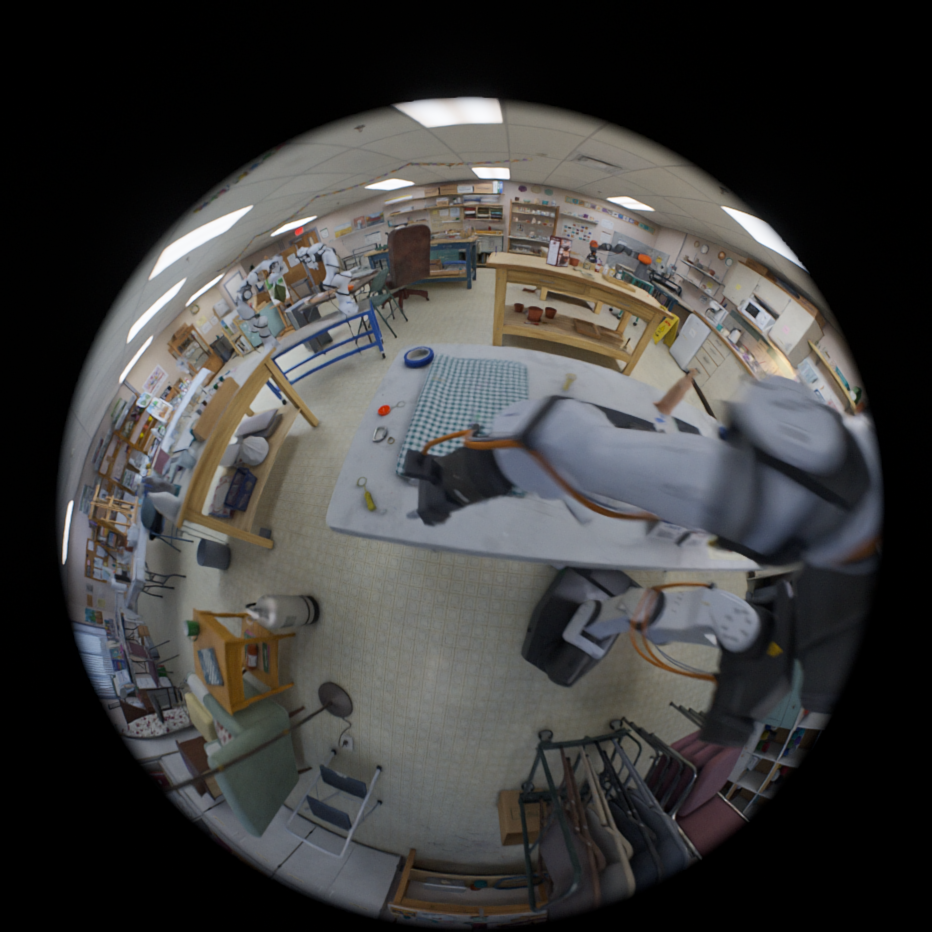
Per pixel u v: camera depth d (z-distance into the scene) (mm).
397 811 592
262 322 892
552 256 924
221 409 639
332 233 1859
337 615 1103
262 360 775
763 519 53
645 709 825
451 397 604
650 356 1904
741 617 172
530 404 221
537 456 192
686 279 1211
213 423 613
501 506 508
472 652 1044
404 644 1059
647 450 127
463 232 1678
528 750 819
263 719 538
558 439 175
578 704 906
